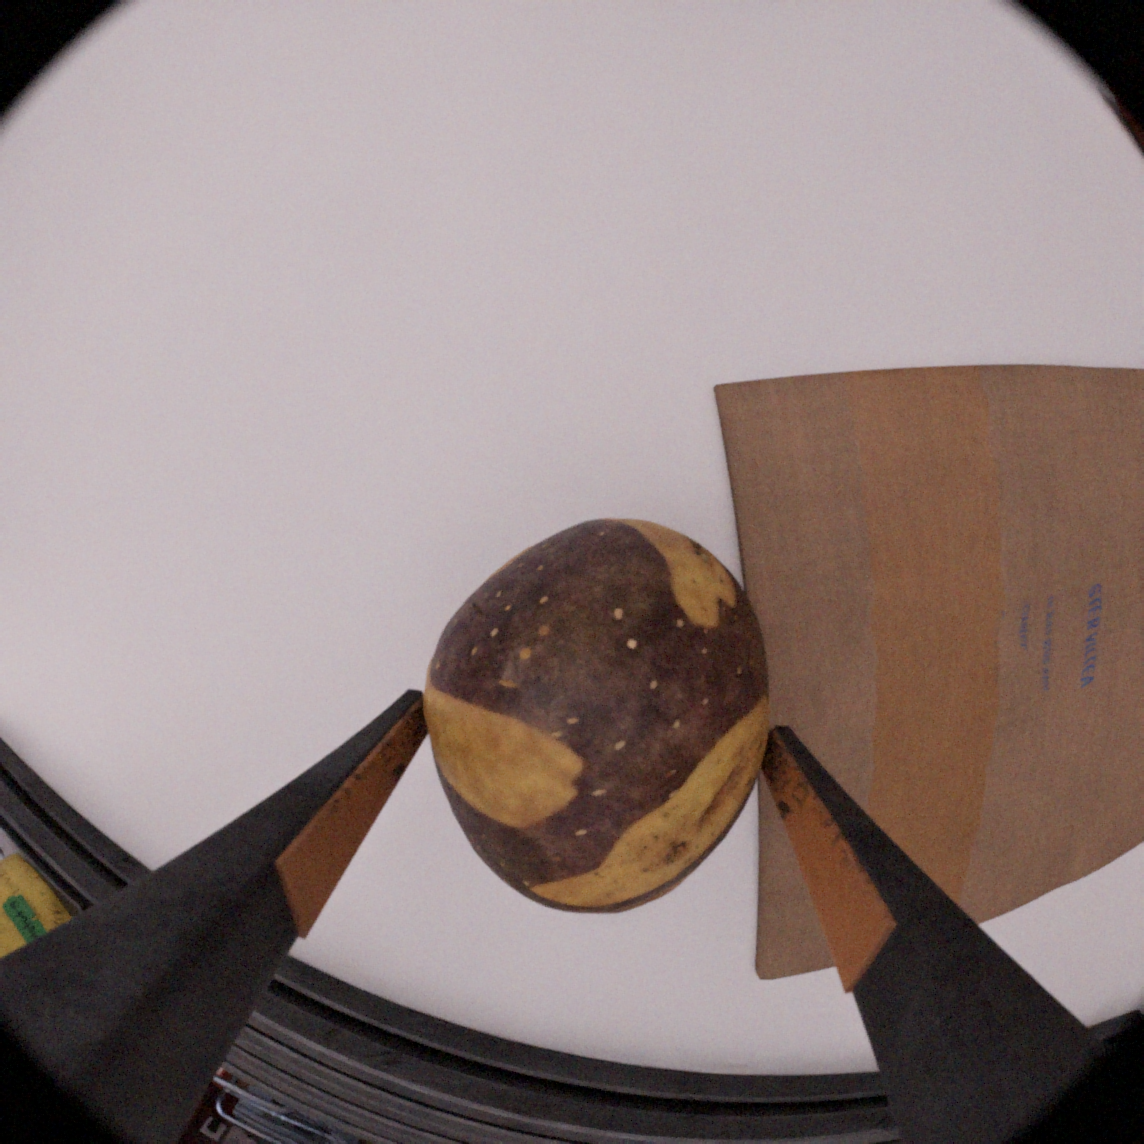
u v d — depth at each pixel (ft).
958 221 0.354
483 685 0.250
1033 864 0.414
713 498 0.431
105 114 0.444
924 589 0.402
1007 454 0.369
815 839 0.219
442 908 0.531
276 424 0.472
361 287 0.441
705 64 0.362
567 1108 0.455
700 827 0.252
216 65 0.414
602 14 0.362
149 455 0.500
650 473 0.435
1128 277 0.317
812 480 0.405
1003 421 0.365
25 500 0.552
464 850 0.512
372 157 0.419
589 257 0.413
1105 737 0.386
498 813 0.248
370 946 0.561
